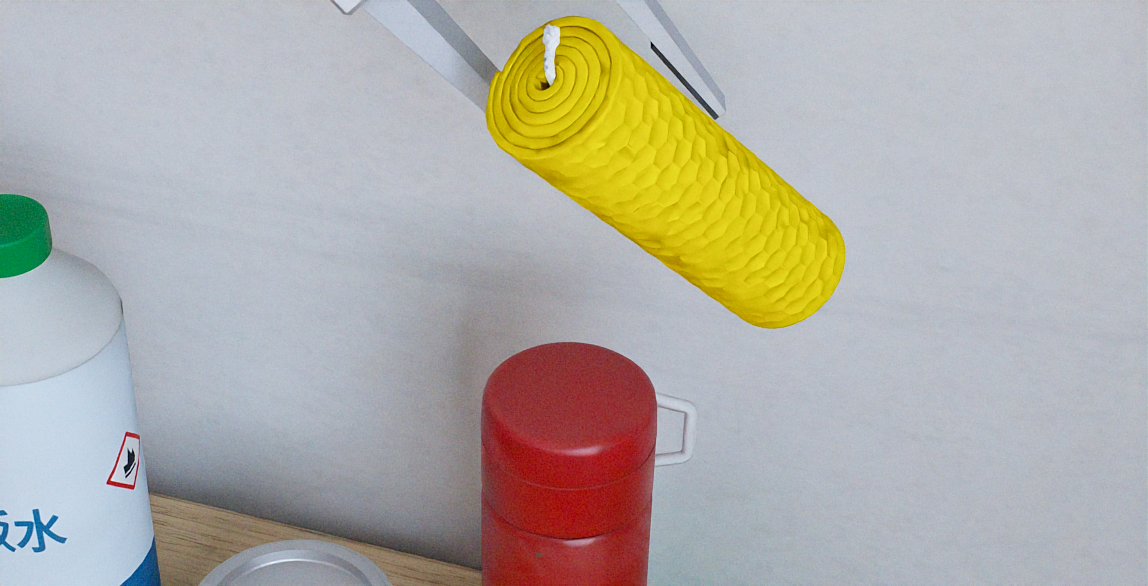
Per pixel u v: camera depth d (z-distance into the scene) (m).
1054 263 0.807
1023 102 0.770
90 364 0.811
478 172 0.866
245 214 0.920
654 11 0.616
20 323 0.796
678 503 0.944
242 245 0.931
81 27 0.885
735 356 0.883
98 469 0.841
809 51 0.785
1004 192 0.795
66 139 0.925
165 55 0.880
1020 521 0.889
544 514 0.755
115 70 0.893
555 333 0.906
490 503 0.774
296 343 0.957
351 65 0.853
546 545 0.765
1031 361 0.838
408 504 0.998
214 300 0.957
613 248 0.869
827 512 0.920
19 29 0.896
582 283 0.885
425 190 0.881
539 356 0.777
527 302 0.900
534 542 0.766
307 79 0.865
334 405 0.974
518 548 0.772
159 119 0.902
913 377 0.861
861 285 0.841
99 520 0.855
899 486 0.898
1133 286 0.803
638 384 0.765
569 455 0.737
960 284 0.826
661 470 0.935
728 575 0.961
